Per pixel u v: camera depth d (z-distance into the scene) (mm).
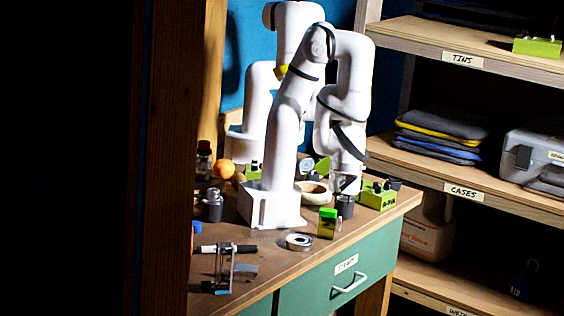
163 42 967
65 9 1001
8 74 1085
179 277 1114
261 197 2078
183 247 1103
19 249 1157
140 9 925
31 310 1174
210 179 2255
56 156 1070
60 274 1120
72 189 1068
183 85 1015
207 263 1901
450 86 2949
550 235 2874
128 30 929
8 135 1113
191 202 1091
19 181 1123
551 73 2279
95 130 995
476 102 2910
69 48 1012
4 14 1063
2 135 1120
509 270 2825
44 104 1060
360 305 2583
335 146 2060
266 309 1937
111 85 963
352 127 2062
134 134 972
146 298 1069
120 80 954
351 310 3500
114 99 966
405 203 2347
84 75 1009
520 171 2473
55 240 1110
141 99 968
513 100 2837
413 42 2480
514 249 2958
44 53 1039
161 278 1083
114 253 1026
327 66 3070
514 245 2954
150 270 1060
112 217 1013
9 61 1078
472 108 2923
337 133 2056
